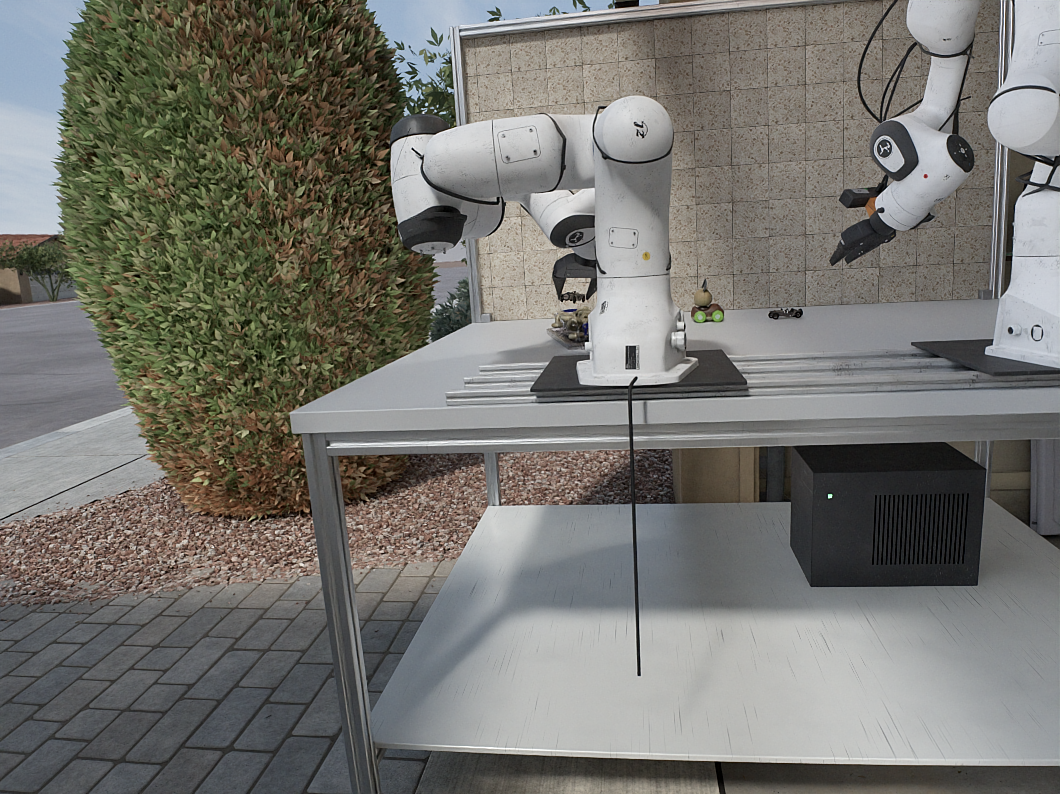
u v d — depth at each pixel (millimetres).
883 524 1628
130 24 2501
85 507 3344
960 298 2089
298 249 2664
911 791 1334
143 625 2182
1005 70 1923
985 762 1089
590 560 1912
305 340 2829
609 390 1014
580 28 2081
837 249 1473
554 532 2118
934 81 1290
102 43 2536
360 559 2569
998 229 2009
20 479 3894
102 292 2714
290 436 2988
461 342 1798
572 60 2103
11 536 3024
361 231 2774
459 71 2125
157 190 2548
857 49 1991
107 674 1912
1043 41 919
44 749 1608
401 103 3033
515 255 2244
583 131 1067
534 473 3448
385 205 2885
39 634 2149
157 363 2757
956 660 1352
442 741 1228
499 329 2043
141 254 2542
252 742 1607
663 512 2219
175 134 2526
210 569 2569
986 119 1981
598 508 2289
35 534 3030
